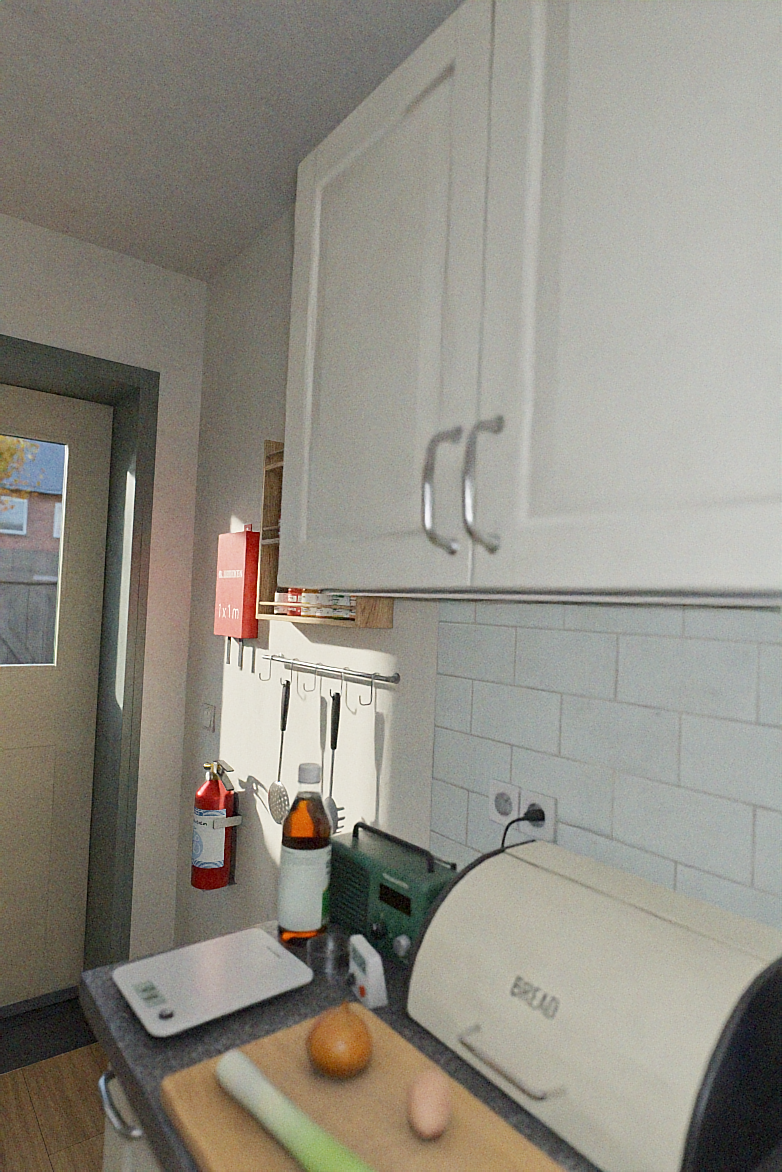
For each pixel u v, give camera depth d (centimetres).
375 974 86.4
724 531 52.3
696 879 88.3
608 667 100.4
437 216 82.9
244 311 210.1
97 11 127.7
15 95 150.3
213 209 191.8
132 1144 86.1
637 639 96.9
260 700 188.0
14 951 225.1
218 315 226.5
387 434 88.0
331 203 102.5
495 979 76.8
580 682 104.3
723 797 86.2
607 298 62.1
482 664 121.0
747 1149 62.2
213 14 127.4
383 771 142.2
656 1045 62.8
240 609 189.6
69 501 235.4
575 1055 66.7
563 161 67.1
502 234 73.1
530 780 111.0
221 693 208.8
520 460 69.6
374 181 93.5
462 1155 61.0
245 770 193.1
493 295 73.7
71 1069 201.7
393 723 140.4
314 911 101.1
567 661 106.4
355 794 149.8
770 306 50.5
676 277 56.7
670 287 57.1
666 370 57.0
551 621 109.3
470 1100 67.9
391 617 141.7
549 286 68.1
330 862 104.1
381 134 93.8
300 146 163.7
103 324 215.4
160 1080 71.9
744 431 51.6
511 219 72.2
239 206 189.8
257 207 190.0
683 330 56.0
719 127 54.4
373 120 94.3
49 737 232.1
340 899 105.9
